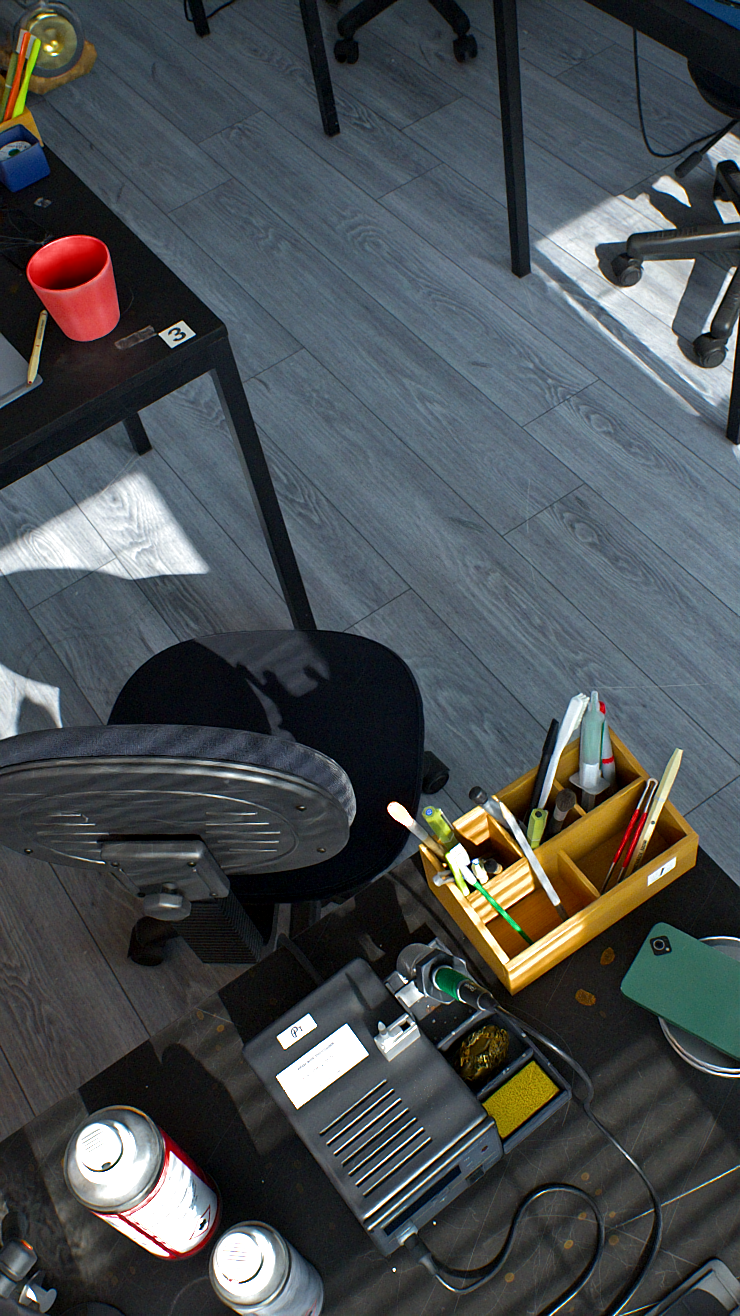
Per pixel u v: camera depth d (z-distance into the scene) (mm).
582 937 1101
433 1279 985
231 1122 1076
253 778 1119
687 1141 1014
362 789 1547
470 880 1066
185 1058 1113
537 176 2915
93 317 1637
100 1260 1029
